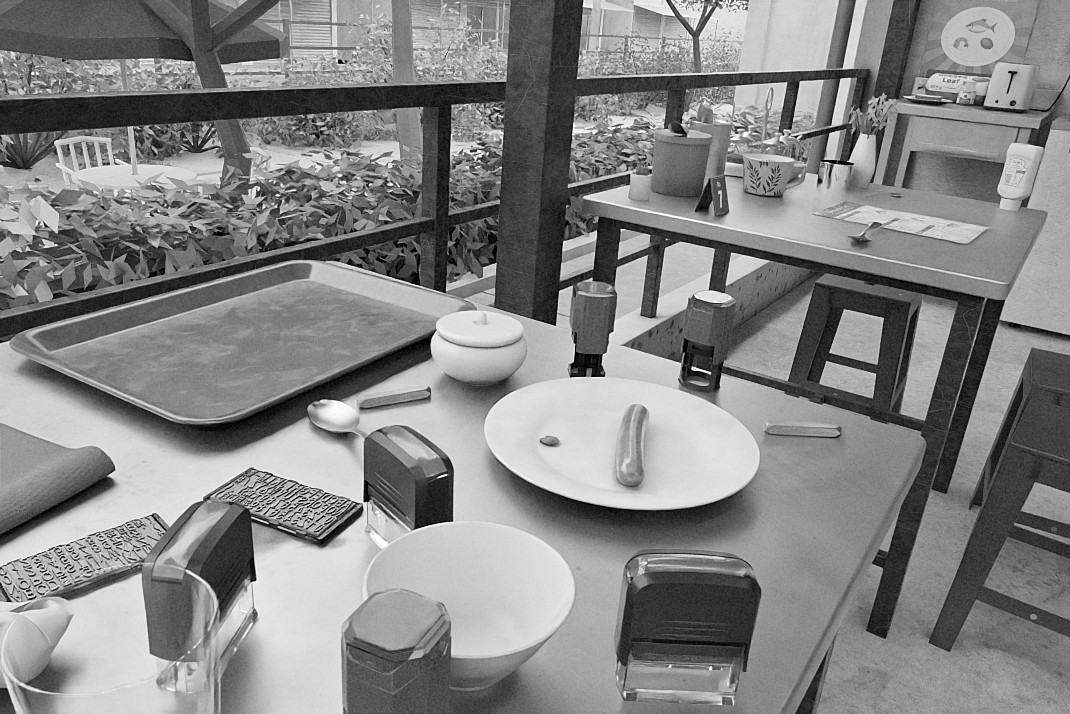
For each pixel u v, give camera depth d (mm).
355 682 351
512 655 405
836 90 4097
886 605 1616
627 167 4838
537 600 475
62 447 625
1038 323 3414
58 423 687
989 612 1738
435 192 1607
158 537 545
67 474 583
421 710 353
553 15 1482
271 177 3130
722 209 1647
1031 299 3404
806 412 809
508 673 435
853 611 1710
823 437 761
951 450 2144
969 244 1549
